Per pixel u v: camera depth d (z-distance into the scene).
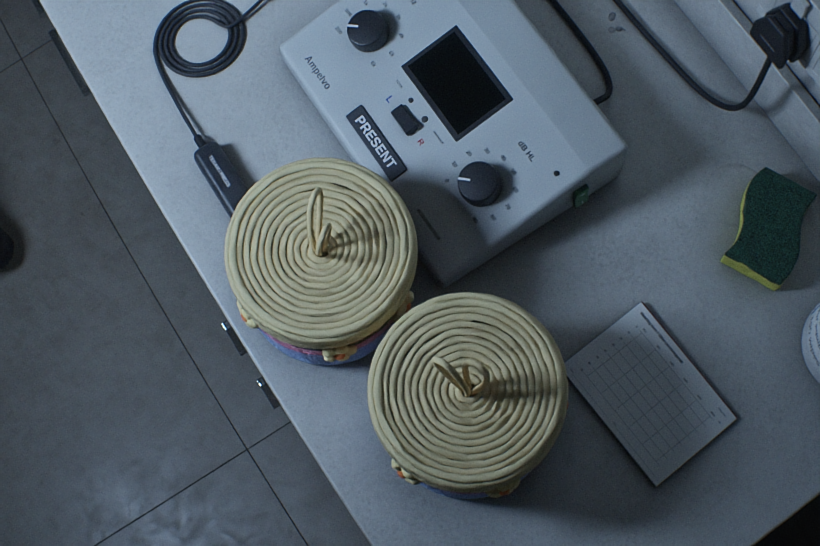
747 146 1.244
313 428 1.155
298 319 1.071
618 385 1.159
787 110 1.208
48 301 2.120
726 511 1.125
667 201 1.225
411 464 1.027
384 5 1.232
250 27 1.292
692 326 1.183
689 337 1.180
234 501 2.007
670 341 1.173
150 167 1.242
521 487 1.135
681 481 1.135
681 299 1.192
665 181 1.232
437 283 1.188
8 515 1.997
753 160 1.239
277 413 2.054
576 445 1.147
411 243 1.089
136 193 2.183
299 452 2.033
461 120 1.191
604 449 1.146
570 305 1.191
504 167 1.175
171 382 2.072
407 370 1.057
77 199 2.181
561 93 1.181
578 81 1.268
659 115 1.255
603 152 1.161
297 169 1.112
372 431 1.154
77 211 2.174
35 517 1.996
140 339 2.097
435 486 1.038
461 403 1.056
